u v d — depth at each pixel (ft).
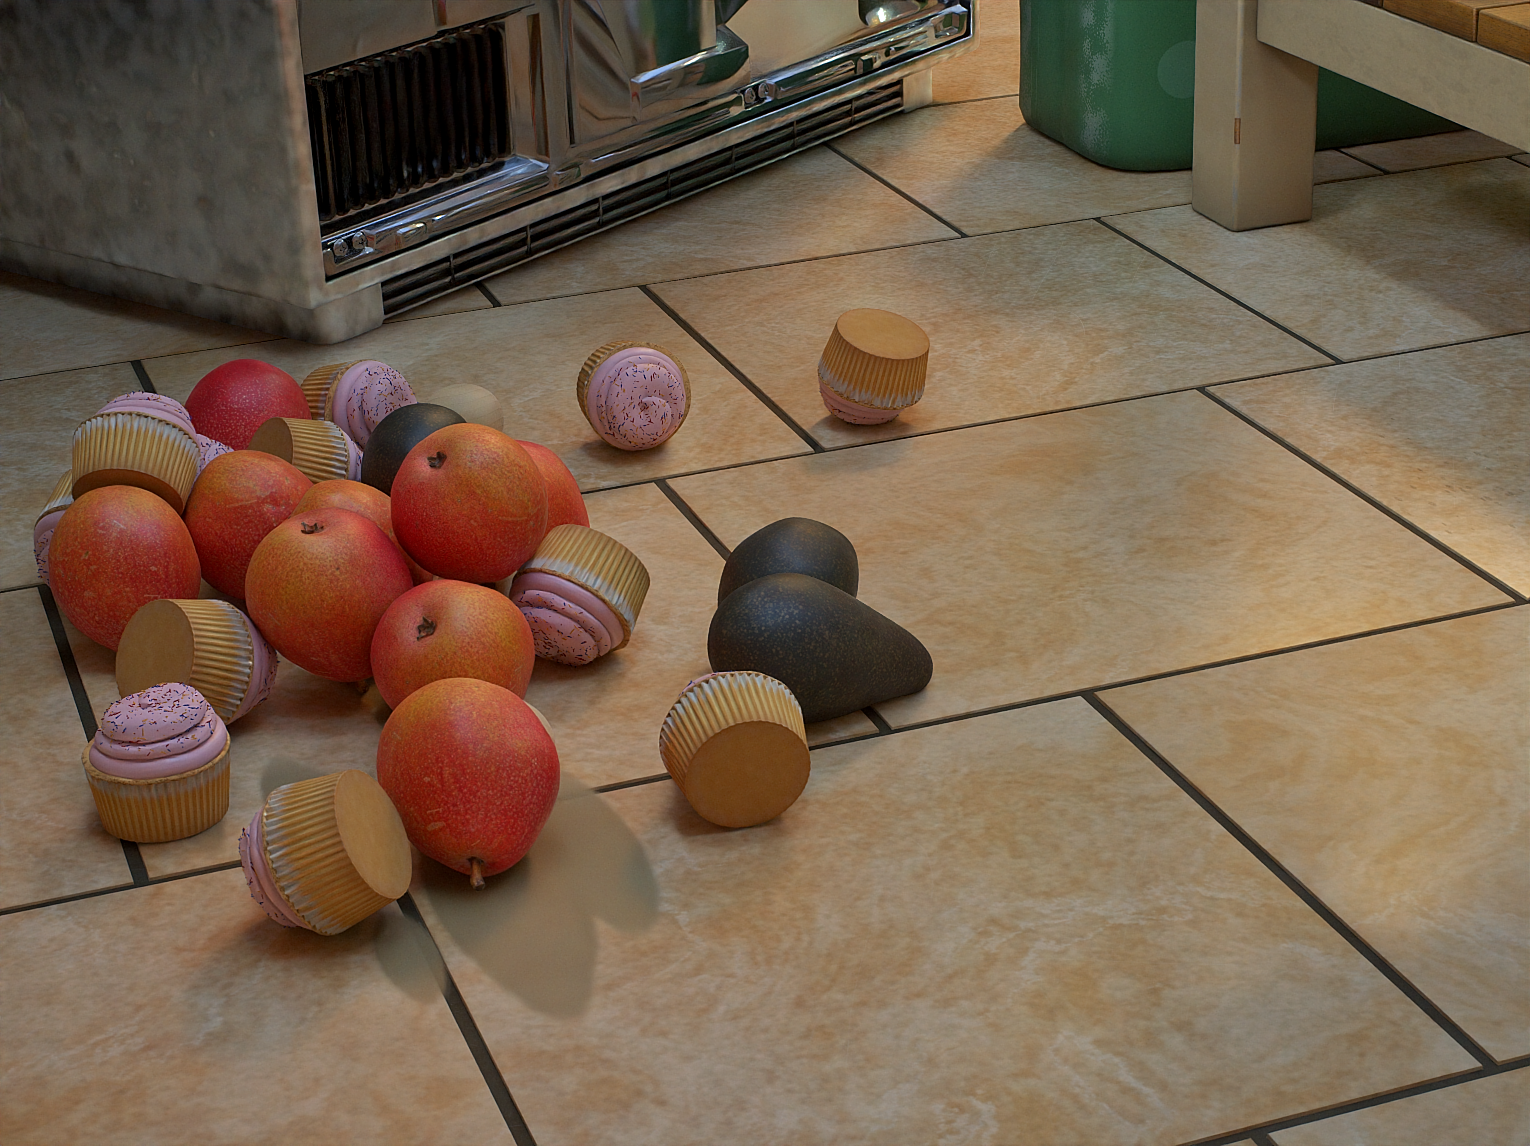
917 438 5.180
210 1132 3.258
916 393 5.204
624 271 6.164
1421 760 3.970
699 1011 3.451
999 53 7.841
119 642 4.370
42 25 5.793
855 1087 3.291
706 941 3.599
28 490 5.115
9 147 6.000
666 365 5.113
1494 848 3.739
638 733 4.139
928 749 4.059
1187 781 3.951
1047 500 4.889
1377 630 4.375
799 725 3.832
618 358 5.095
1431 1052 3.312
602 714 4.200
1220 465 5.005
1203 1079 3.279
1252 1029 3.370
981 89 7.486
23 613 4.616
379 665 4.039
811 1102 3.267
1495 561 4.583
